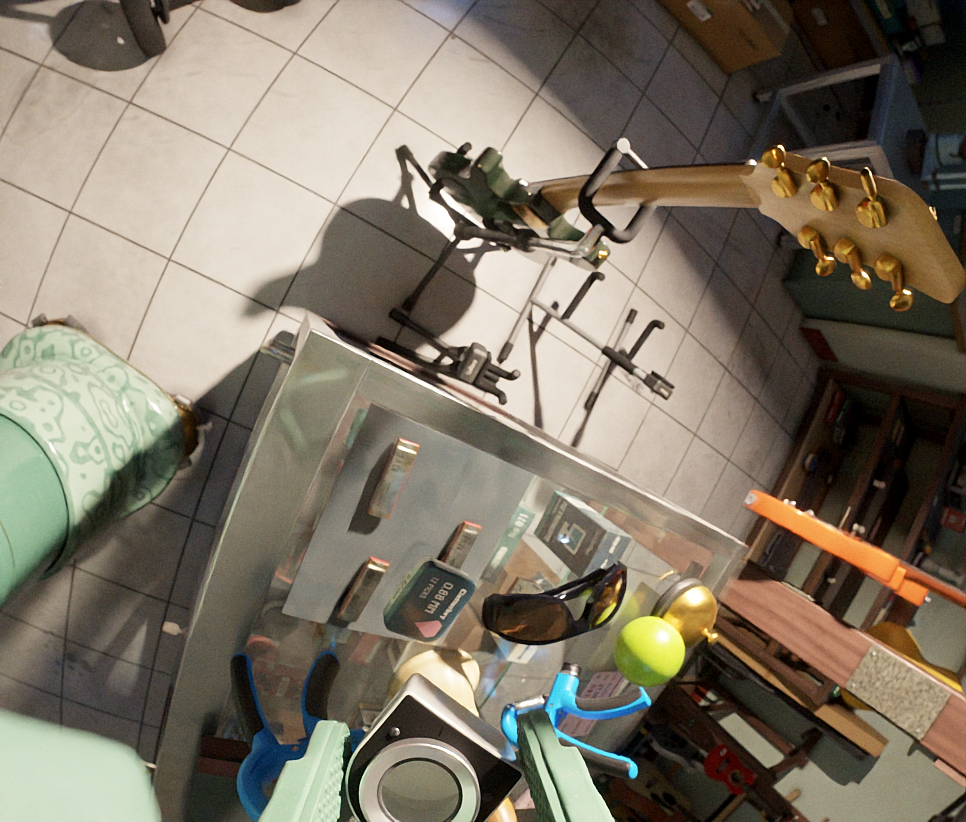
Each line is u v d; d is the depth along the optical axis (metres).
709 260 1.484
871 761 1.320
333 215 1.006
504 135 1.099
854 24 1.184
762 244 1.579
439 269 1.143
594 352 1.393
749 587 0.862
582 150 1.193
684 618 0.404
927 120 1.336
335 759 0.114
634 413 1.523
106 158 0.749
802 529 0.741
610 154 0.434
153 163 0.802
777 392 1.849
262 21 0.783
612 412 1.484
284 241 0.980
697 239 1.439
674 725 2.044
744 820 1.647
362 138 0.974
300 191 0.959
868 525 1.547
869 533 1.536
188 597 1.103
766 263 1.614
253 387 1.045
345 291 1.070
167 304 0.910
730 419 1.748
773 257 1.624
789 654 1.620
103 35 0.636
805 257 1.581
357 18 0.864
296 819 0.082
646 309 1.428
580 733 0.457
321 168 0.961
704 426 1.690
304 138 0.923
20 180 0.665
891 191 0.160
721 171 0.308
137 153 0.778
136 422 0.723
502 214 0.779
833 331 1.651
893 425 1.585
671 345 1.511
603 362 1.416
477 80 1.026
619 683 0.454
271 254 0.977
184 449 0.847
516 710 0.380
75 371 0.608
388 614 0.296
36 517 0.415
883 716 0.510
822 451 1.962
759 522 1.975
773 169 0.240
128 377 0.719
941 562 1.460
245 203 0.918
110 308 0.854
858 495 1.582
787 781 1.597
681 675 2.064
